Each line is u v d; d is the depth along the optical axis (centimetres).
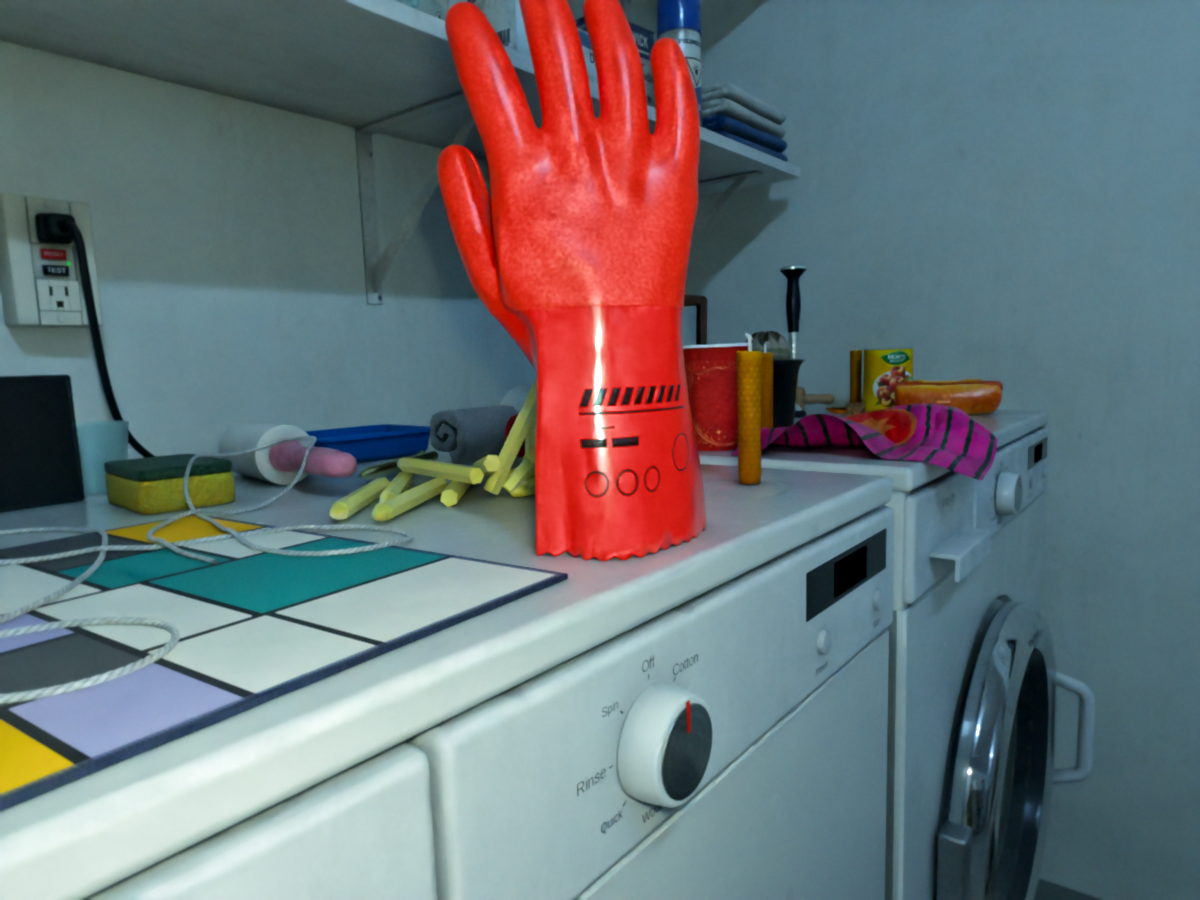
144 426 83.3
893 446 75.9
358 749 23.3
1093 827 127.3
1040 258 122.4
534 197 37.8
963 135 127.0
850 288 141.3
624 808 34.2
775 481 60.7
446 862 26.5
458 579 34.9
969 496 80.7
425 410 112.9
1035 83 120.0
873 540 57.9
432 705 25.5
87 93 77.6
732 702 41.7
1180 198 110.9
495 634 28.5
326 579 35.6
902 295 135.8
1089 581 123.5
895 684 68.3
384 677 24.9
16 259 70.5
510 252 38.1
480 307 120.3
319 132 97.5
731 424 80.9
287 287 95.3
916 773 71.9
